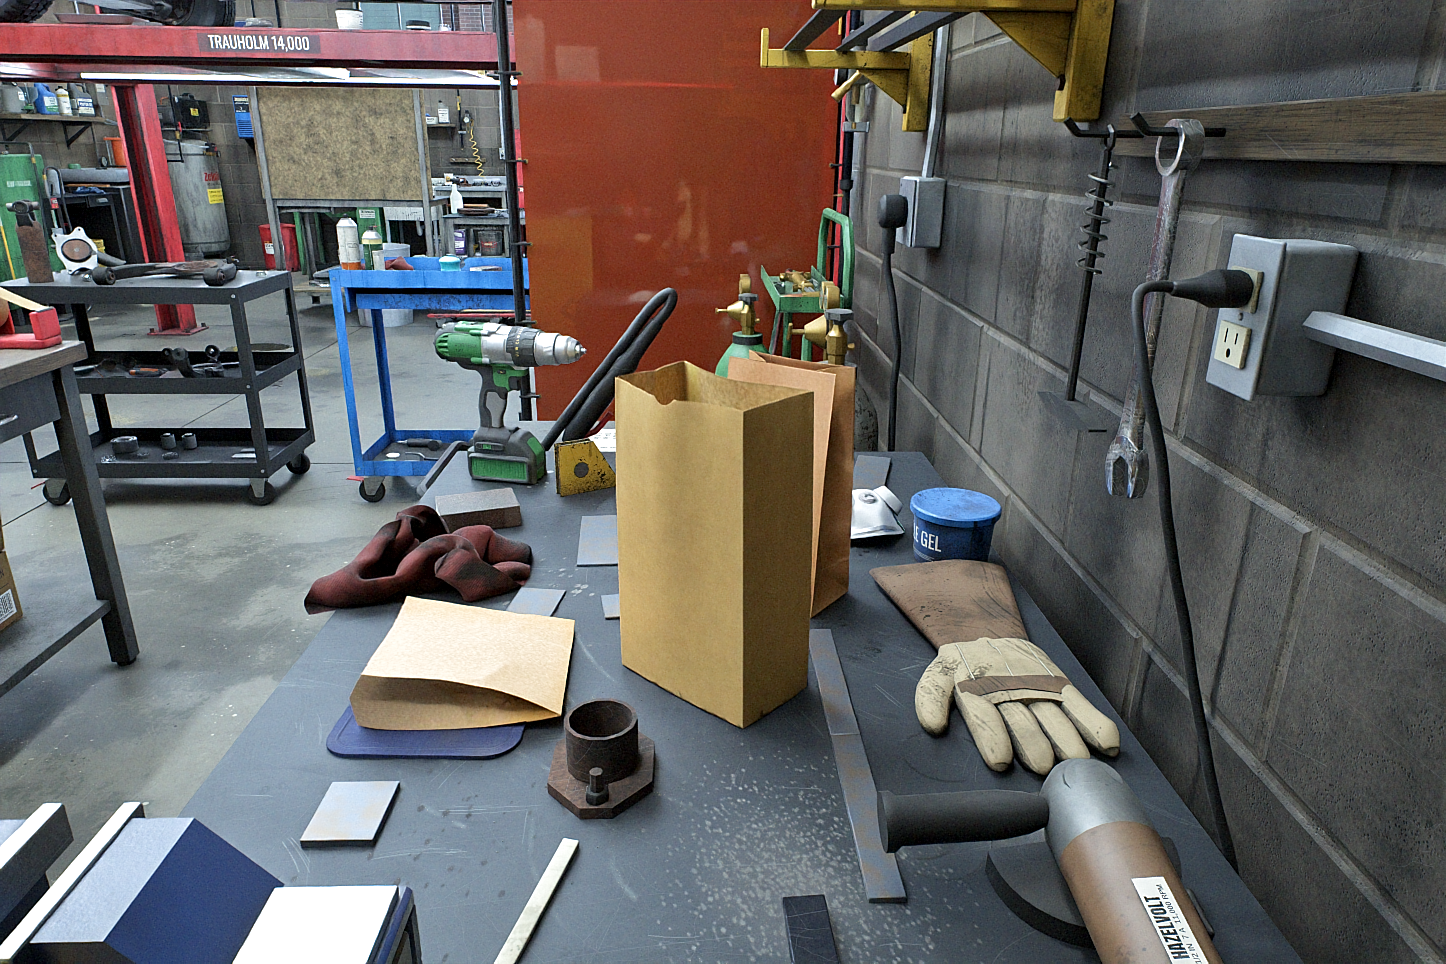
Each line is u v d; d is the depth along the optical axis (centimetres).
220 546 320.0
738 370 97.3
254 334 668.3
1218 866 64.6
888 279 173.2
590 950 57.2
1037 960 56.9
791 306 203.2
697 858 64.6
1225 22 77.7
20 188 682.5
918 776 73.4
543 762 74.4
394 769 73.4
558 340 128.2
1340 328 59.6
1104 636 100.7
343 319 331.2
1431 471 56.2
